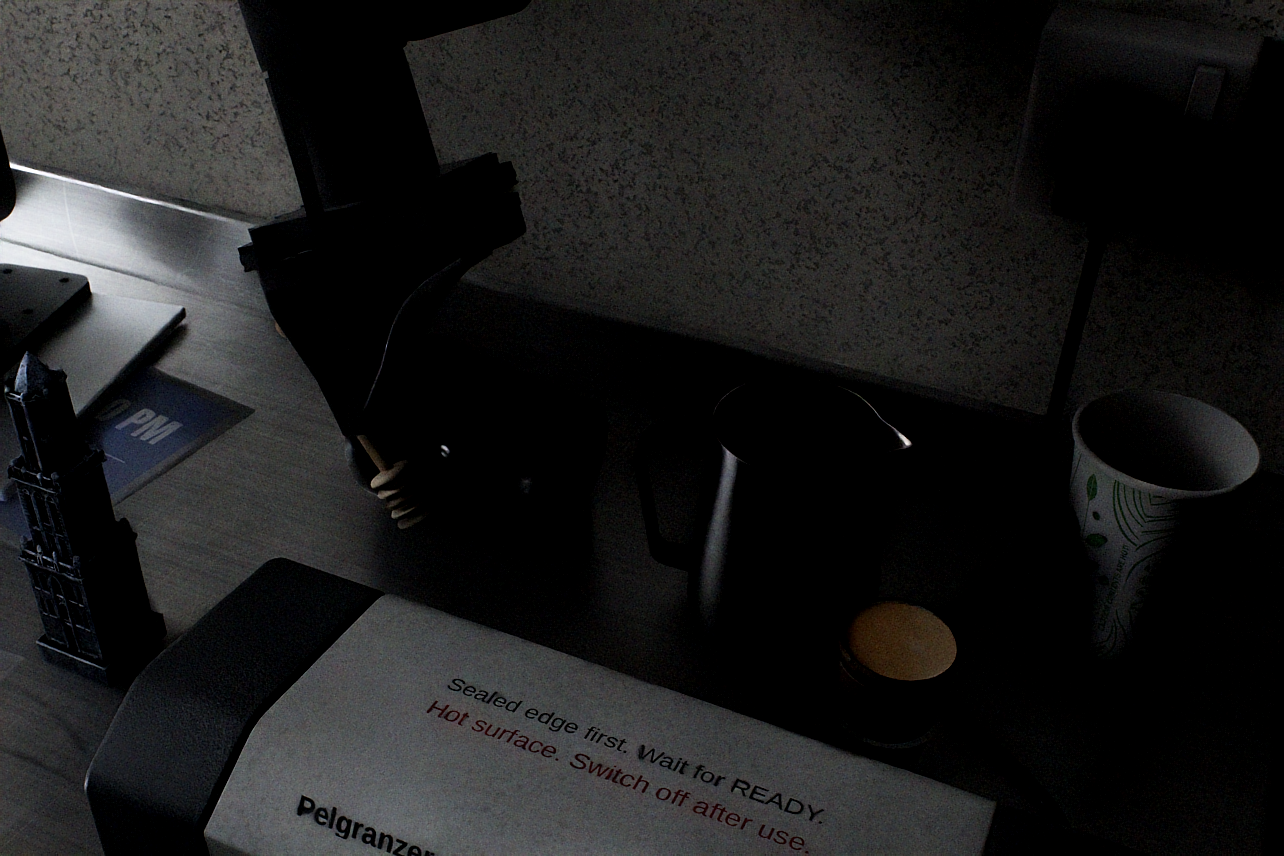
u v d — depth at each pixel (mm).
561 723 508
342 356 602
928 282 702
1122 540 604
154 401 803
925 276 701
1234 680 644
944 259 691
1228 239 628
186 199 888
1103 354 683
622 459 770
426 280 554
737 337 768
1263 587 697
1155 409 641
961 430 721
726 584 623
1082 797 586
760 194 715
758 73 680
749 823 472
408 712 508
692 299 767
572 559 701
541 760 492
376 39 535
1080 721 621
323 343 603
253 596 558
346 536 712
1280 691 640
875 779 493
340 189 550
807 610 616
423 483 680
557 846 461
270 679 518
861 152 679
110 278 918
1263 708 630
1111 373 687
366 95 541
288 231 556
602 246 773
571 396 682
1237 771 600
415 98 561
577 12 703
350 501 735
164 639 649
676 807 476
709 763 495
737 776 490
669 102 708
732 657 648
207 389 816
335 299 587
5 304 849
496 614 668
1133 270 654
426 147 564
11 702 615
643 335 774
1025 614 676
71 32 853
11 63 888
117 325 852
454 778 482
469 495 673
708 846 463
